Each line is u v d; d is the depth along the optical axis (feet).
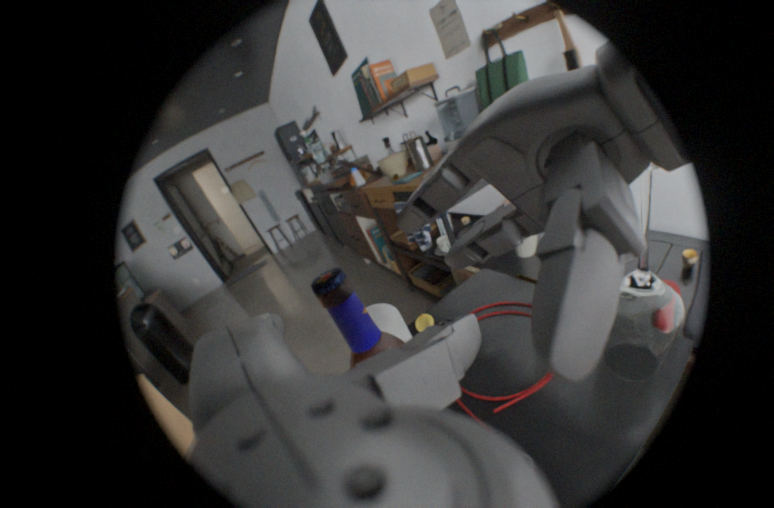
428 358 0.335
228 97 10.203
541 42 2.353
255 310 9.020
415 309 5.533
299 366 0.265
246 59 7.852
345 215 7.080
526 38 2.445
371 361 0.350
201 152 12.554
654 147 0.270
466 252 0.719
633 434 0.661
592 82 0.290
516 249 3.019
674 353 0.790
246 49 7.170
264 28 6.478
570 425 0.779
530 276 2.696
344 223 7.722
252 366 0.245
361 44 4.651
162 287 12.877
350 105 6.410
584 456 0.684
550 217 0.273
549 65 2.446
